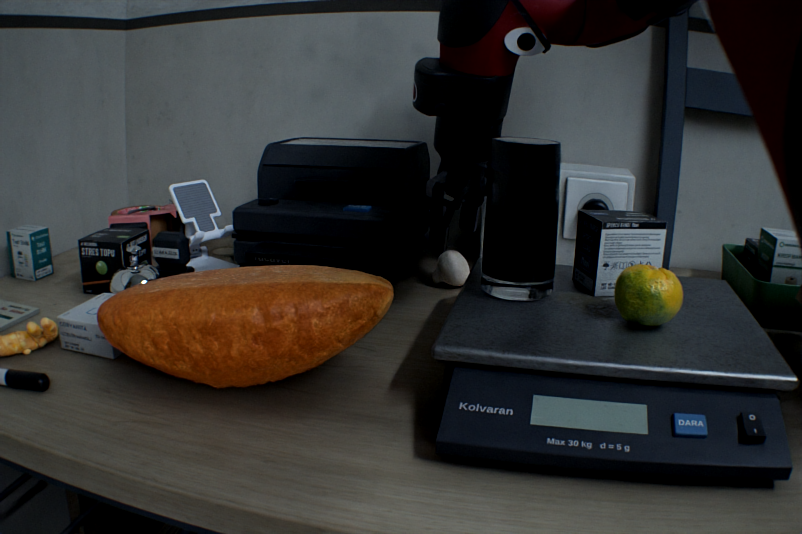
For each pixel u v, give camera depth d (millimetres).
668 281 516
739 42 88
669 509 387
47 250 815
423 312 742
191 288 514
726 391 454
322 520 378
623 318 540
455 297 796
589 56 910
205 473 417
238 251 783
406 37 960
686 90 852
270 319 492
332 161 817
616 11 587
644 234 605
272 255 722
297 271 538
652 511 387
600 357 478
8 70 781
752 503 385
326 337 508
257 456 443
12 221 843
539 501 403
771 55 75
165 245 743
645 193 949
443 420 450
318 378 570
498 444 430
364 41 975
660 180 893
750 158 895
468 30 615
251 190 1087
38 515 910
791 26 67
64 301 726
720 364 464
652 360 472
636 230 602
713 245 947
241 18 1004
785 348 649
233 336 493
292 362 517
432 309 752
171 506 401
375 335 672
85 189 1017
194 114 1071
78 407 484
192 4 1013
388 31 963
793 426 482
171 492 396
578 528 374
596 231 605
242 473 421
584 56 911
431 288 826
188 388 536
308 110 1026
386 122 1005
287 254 720
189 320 491
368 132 1016
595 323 547
